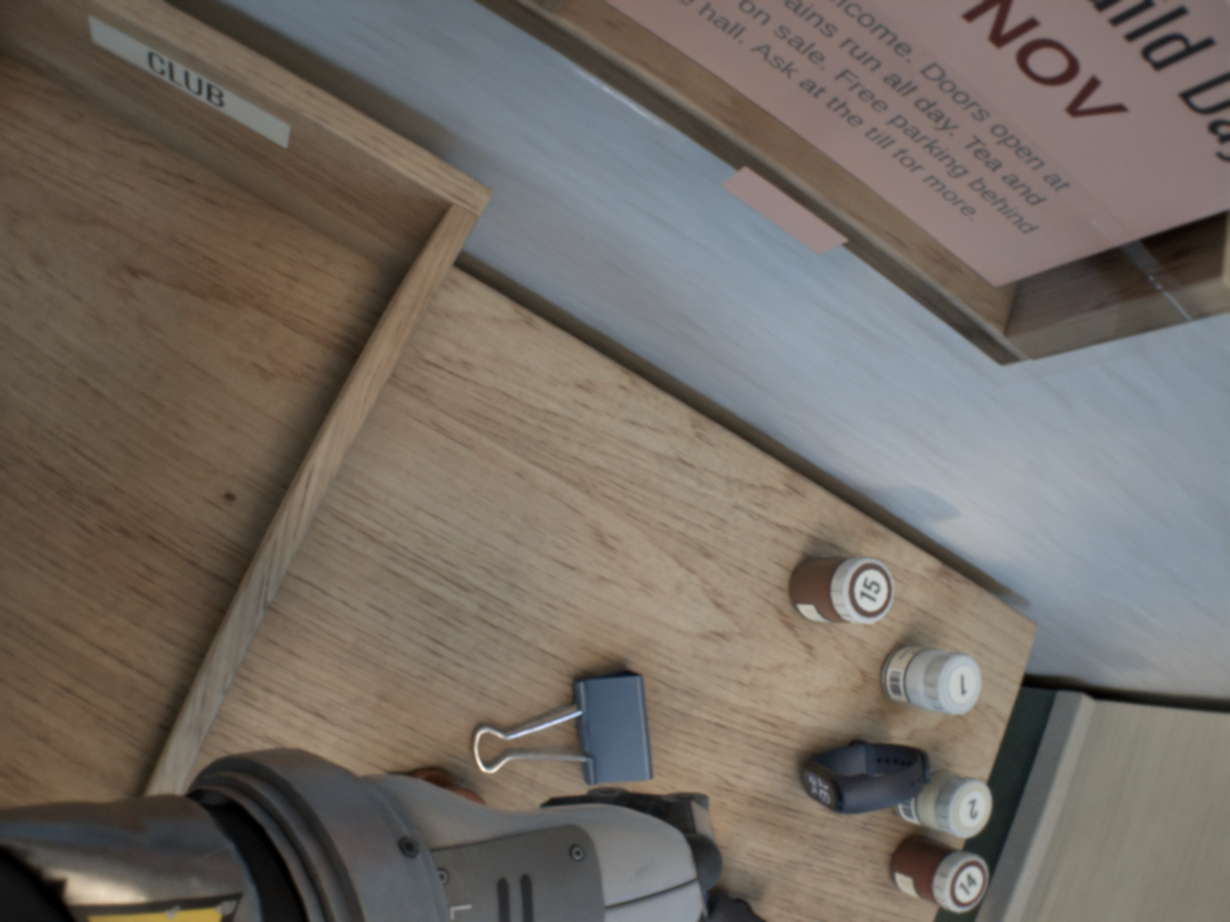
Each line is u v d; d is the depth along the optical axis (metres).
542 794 0.447
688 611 0.488
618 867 0.192
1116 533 0.449
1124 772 0.655
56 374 0.377
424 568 0.437
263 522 0.409
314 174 0.371
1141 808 0.623
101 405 0.384
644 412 0.490
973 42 0.162
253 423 0.412
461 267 0.499
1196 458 0.349
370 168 0.346
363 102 0.376
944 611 0.557
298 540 0.329
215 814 0.145
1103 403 0.347
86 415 0.381
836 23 0.173
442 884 0.158
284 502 0.337
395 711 0.424
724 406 0.526
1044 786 0.696
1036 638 0.681
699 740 0.483
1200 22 0.130
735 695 0.494
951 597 0.560
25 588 0.363
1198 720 0.617
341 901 0.137
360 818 0.149
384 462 0.434
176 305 0.402
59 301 0.380
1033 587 0.580
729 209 0.343
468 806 0.185
